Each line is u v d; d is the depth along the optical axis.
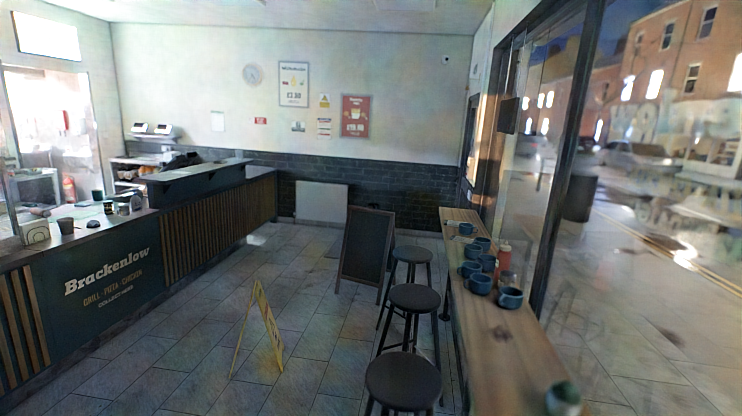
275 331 2.517
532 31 2.300
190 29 5.018
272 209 5.375
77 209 2.797
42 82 5.540
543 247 1.744
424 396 1.347
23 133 5.823
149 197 2.916
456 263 1.869
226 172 3.974
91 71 4.945
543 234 1.751
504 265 1.652
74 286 2.286
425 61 4.708
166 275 3.127
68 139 5.738
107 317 2.564
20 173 3.876
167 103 5.350
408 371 1.477
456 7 3.487
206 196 3.637
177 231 3.219
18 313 1.970
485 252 2.052
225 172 3.954
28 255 1.953
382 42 4.719
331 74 4.915
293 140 5.233
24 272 1.969
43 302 2.101
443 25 4.188
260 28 4.885
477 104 4.003
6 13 3.896
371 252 3.391
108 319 2.574
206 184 3.618
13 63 4.006
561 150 1.626
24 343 2.016
